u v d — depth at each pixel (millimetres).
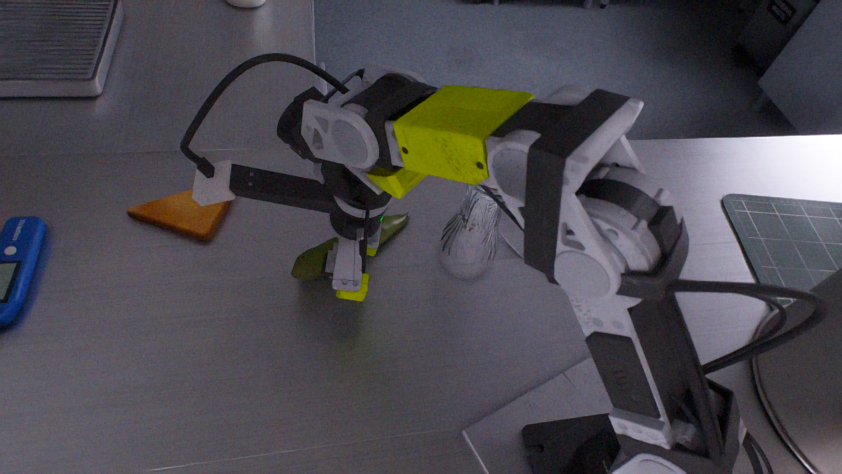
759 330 657
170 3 920
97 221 635
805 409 552
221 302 592
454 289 643
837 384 516
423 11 2705
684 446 382
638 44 2788
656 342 372
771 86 2396
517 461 521
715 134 2405
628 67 2643
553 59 2597
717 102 2562
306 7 967
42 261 593
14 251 573
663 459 391
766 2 2654
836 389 518
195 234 629
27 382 514
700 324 659
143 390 524
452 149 347
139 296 584
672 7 3089
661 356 377
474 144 332
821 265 744
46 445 483
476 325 617
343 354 574
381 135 389
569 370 588
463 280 653
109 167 686
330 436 521
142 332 559
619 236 307
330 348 577
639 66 2662
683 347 313
